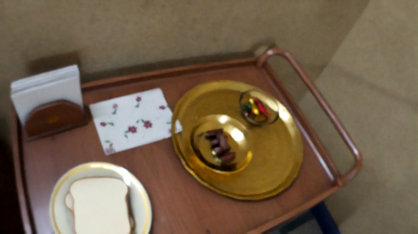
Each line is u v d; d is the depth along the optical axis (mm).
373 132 1023
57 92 458
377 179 1033
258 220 542
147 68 733
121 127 576
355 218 1163
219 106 682
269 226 516
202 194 544
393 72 887
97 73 660
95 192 450
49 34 496
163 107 636
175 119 615
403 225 919
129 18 574
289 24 833
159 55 714
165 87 674
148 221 466
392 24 837
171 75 692
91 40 570
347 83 1097
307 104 1333
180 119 629
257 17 750
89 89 596
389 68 899
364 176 1095
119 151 546
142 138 575
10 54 472
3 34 425
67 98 484
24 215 387
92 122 564
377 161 1023
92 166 493
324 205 1341
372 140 1033
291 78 1132
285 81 1131
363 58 996
